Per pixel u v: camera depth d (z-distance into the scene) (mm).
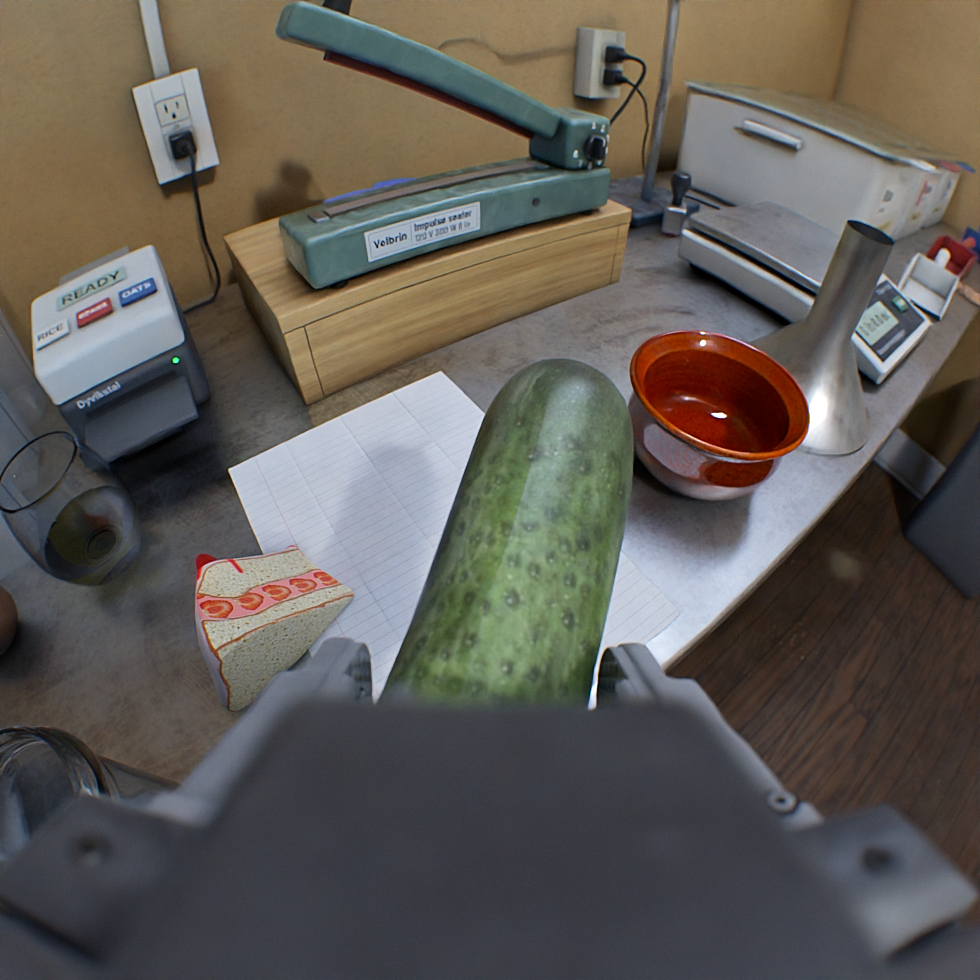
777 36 812
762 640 1152
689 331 380
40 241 427
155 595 318
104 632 297
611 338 502
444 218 397
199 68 415
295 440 412
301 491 377
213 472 391
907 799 839
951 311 608
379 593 323
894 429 426
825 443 396
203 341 517
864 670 1071
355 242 367
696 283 587
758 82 893
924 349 523
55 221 426
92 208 447
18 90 298
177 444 413
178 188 498
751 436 389
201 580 259
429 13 507
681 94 818
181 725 262
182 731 259
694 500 369
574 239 491
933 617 1142
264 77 466
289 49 457
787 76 924
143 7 319
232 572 280
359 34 271
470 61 586
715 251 558
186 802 53
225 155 506
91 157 408
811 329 387
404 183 420
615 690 99
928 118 861
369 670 124
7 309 444
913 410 1351
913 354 513
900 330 489
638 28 665
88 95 358
